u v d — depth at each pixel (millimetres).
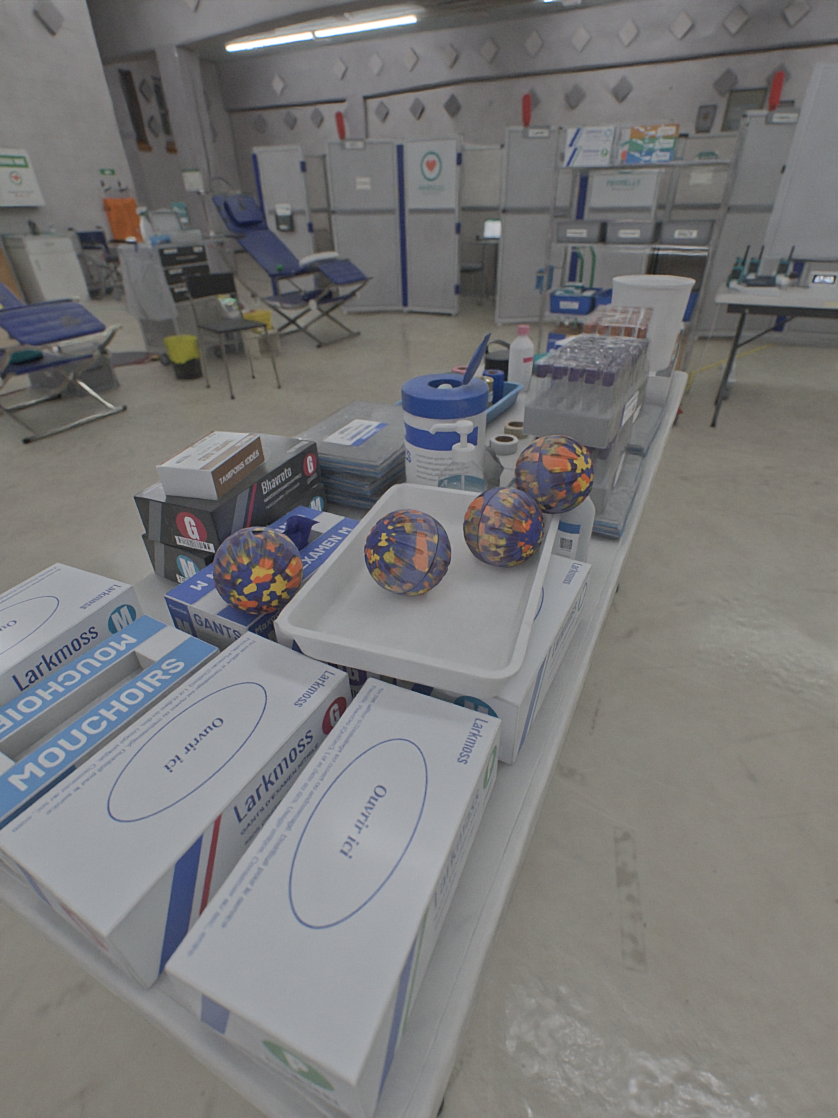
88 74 7729
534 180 5332
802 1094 848
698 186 6123
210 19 8000
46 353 3624
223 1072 331
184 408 3756
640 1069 875
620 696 1531
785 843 1177
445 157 5781
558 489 585
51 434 3342
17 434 3368
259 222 5412
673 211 6336
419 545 521
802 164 3171
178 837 363
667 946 1018
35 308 3070
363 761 411
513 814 461
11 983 983
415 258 6477
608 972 985
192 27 8171
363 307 6827
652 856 1158
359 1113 292
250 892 334
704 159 2921
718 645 1700
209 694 469
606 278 5701
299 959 304
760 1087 855
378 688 472
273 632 595
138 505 687
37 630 543
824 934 1031
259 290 8851
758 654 1664
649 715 1473
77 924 362
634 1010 938
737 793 1277
